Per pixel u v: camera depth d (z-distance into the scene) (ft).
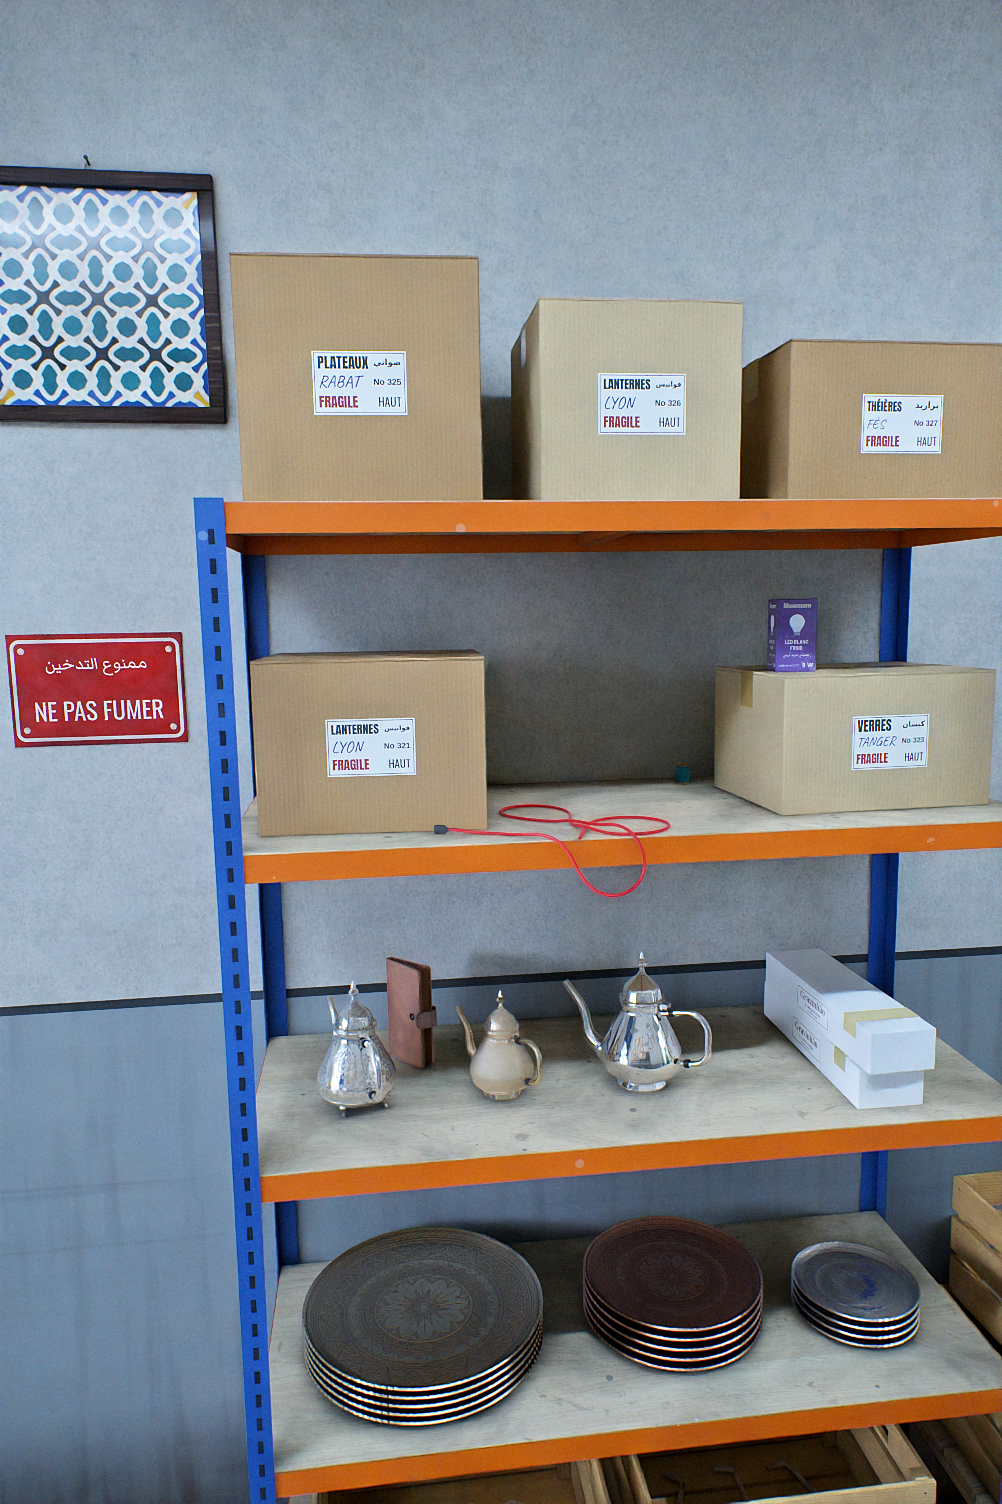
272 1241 6.588
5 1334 6.451
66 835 6.066
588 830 4.944
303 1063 5.979
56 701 5.940
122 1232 6.453
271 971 6.318
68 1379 6.545
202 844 6.175
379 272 4.595
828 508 4.684
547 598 6.228
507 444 6.068
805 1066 5.834
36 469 5.762
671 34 5.863
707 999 6.734
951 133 6.141
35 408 5.654
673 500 4.597
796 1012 6.071
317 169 5.727
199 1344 6.624
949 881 6.835
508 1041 5.449
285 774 4.883
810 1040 5.883
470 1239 6.452
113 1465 6.666
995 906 6.904
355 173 5.755
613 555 6.242
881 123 6.081
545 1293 6.274
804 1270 6.197
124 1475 6.686
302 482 4.693
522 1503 6.559
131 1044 6.291
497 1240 6.391
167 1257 6.514
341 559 6.041
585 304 4.730
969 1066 5.808
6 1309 6.429
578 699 6.341
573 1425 5.267
